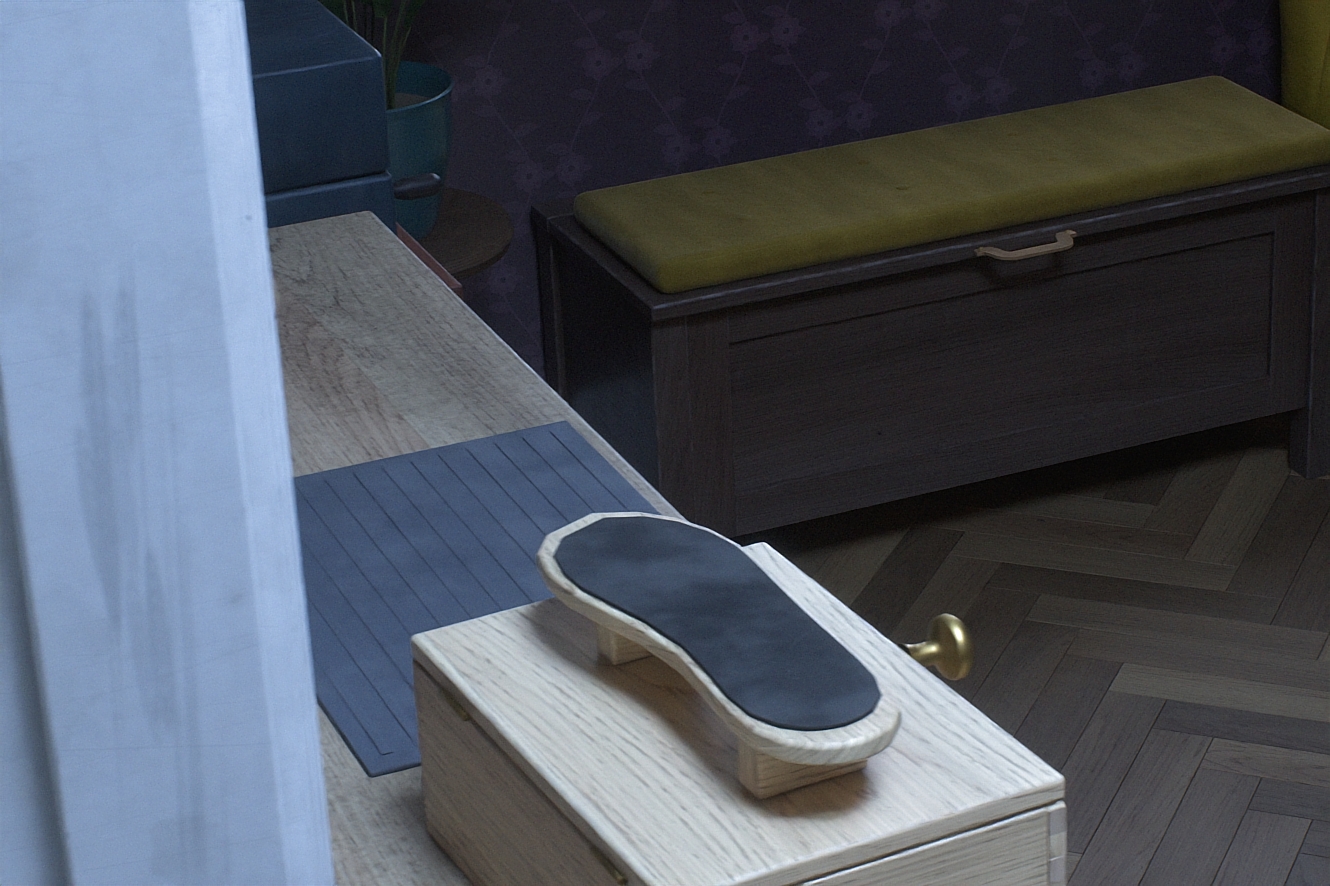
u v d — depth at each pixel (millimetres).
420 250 2825
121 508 1057
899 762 1538
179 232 1031
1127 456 4271
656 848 1477
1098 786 3499
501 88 3972
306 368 2330
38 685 1077
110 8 996
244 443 1084
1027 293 3923
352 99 2702
